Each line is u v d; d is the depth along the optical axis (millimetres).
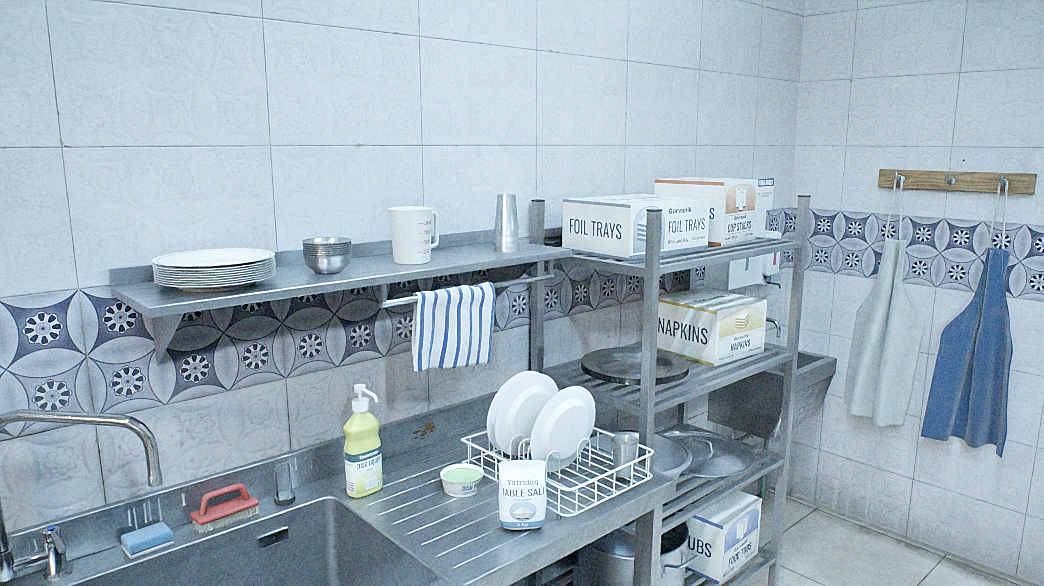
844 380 3478
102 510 1613
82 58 1484
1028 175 2787
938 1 2958
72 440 1577
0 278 1445
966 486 3128
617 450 1939
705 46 2904
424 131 2072
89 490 1615
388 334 2093
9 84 1407
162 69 1589
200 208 1689
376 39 1928
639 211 2154
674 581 2452
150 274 1621
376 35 1926
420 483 1962
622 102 2620
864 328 3349
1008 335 2843
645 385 2107
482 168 2234
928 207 3096
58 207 1495
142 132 1581
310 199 1870
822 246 3472
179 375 1713
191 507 1749
